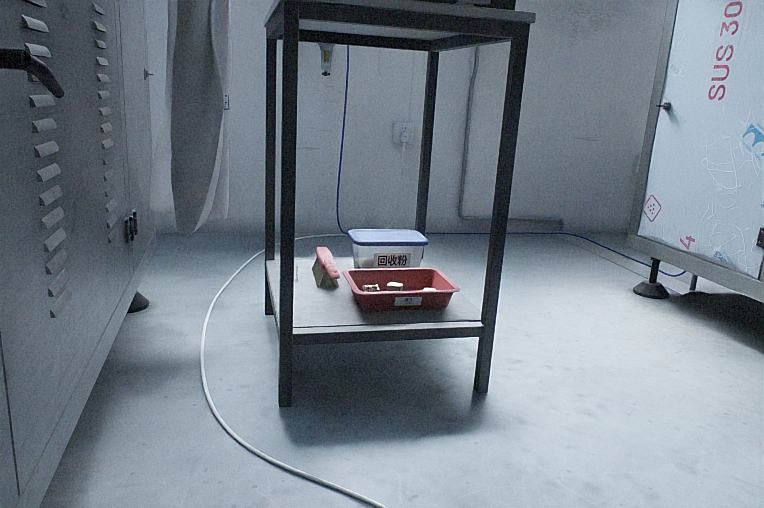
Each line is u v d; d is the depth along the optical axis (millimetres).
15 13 598
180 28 1264
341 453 1045
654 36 2755
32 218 644
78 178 839
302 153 2514
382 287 1410
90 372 899
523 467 1036
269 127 1516
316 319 1215
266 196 1562
